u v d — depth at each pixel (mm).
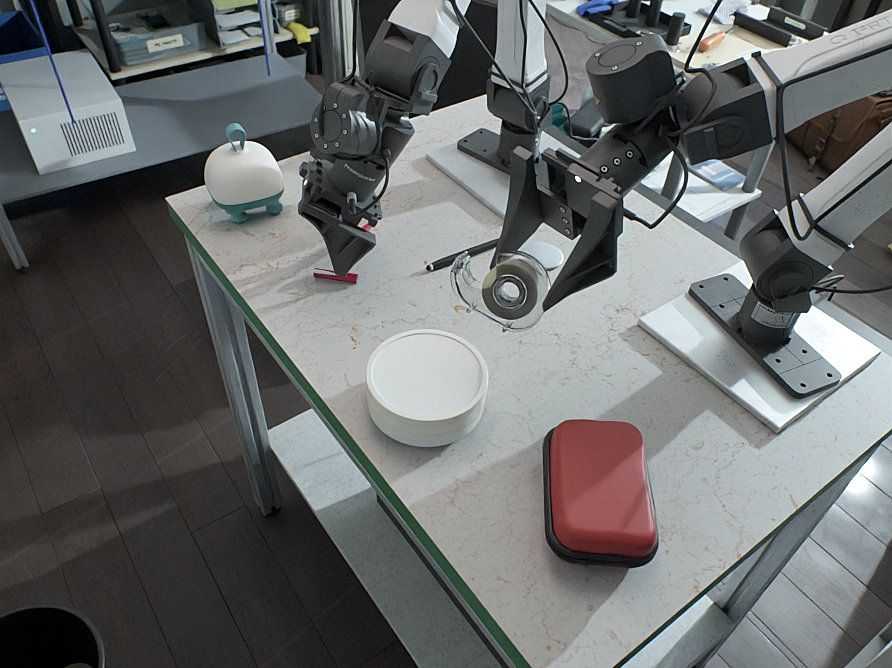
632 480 669
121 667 1381
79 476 1674
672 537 692
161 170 2578
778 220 786
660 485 733
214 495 1653
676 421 793
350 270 951
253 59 2718
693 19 1943
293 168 1117
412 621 1227
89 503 1626
